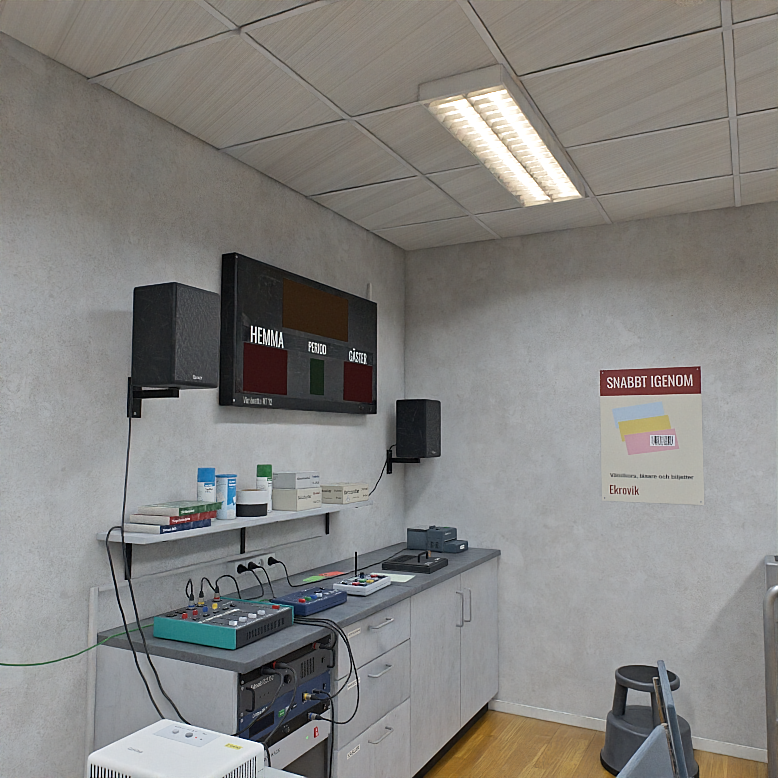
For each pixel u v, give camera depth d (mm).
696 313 3549
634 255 3708
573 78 2252
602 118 2533
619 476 3675
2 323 1993
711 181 3155
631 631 3605
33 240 2087
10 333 2014
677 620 3507
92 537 2244
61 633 2135
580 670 3712
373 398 3781
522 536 3900
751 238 3453
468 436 4084
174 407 2579
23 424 2042
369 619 2623
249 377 2849
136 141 2452
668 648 3519
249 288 2865
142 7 1886
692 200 3409
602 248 3788
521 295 3984
